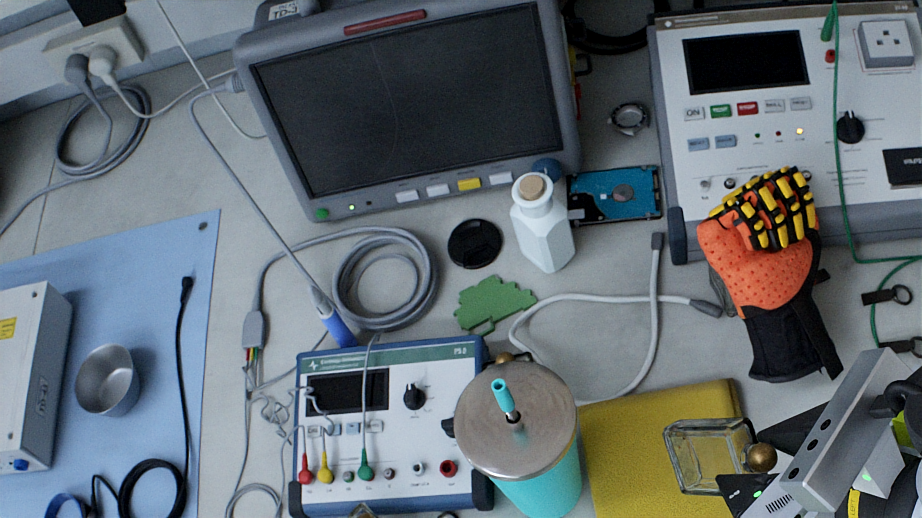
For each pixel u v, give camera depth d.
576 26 1.174
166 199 1.118
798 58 1.055
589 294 1.059
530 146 1.042
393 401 0.974
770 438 0.669
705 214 1.022
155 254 1.088
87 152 1.152
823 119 1.045
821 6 1.069
